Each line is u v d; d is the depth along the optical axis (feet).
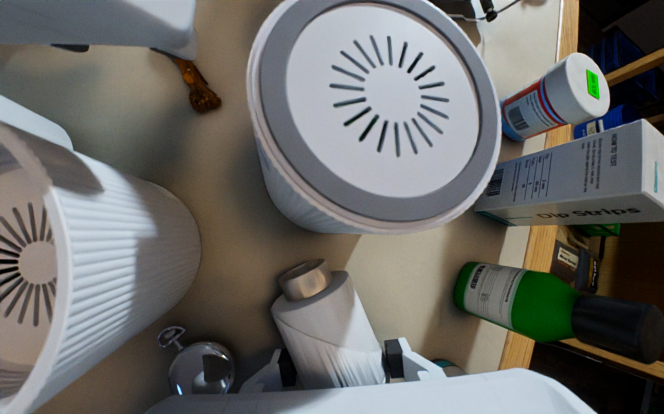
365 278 0.641
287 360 0.471
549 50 0.919
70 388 0.468
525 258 0.777
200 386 0.486
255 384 0.410
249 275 0.577
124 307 0.270
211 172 0.582
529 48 0.889
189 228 0.496
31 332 0.299
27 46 0.510
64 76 0.525
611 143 0.426
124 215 0.284
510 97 0.745
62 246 0.188
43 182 0.189
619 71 3.333
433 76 0.295
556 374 4.383
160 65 0.579
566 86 0.565
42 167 0.192
